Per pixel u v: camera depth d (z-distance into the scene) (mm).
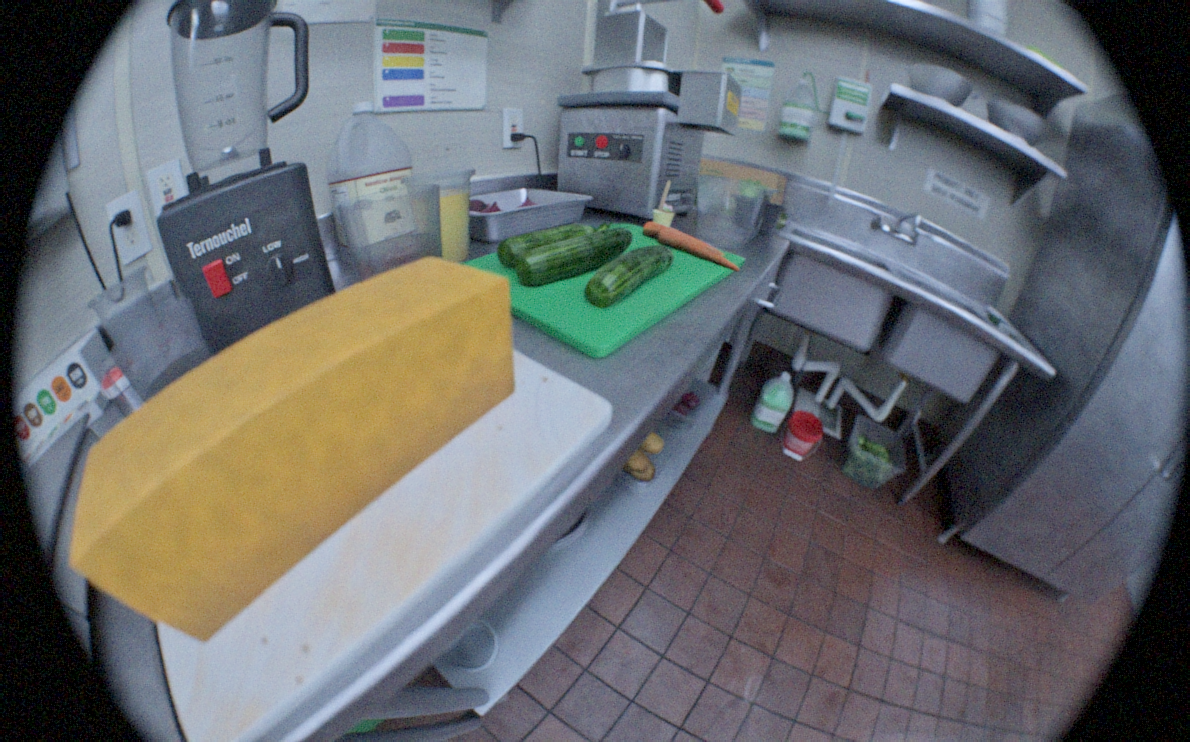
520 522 168
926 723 326
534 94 750
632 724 542
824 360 1639
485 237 562
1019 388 656
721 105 572
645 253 394
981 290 883
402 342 139
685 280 445
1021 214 617
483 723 506
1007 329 661
